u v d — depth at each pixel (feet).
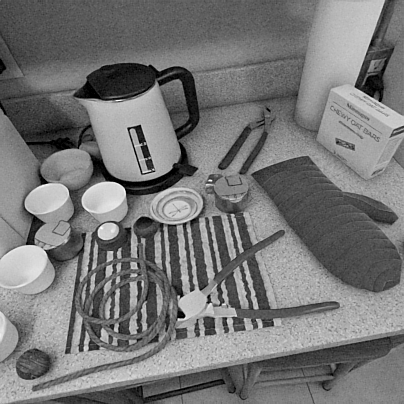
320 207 1.805
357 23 1.750
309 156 2.213
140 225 1.751
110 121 1.700
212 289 1.578
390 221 1.752
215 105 2.667
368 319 1.476
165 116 1.857
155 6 2.057
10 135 1.838
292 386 3.819
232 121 2.537
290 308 1.497
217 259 1.722
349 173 2.082
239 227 1.847
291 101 2.660
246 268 1.675
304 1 2.176
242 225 1.855
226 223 1.872
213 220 1.893
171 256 1.754
